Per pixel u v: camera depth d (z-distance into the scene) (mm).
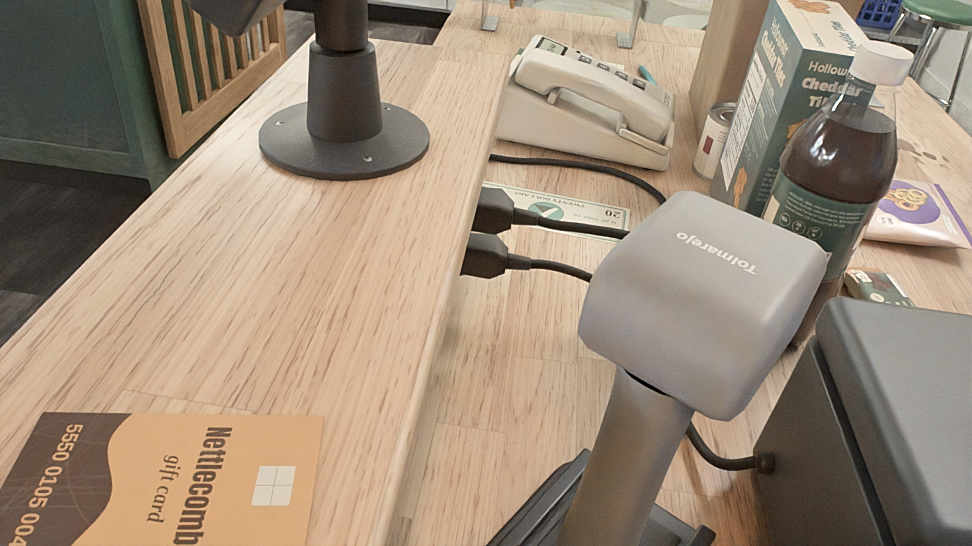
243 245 282
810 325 500
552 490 369
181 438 202
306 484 194
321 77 328
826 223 448
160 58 2004
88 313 243
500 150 739
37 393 212
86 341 232
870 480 295
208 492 189
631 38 1047
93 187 2254
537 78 705
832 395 335
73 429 201
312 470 198
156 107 2126
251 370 228
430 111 400
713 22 801
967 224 698
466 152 363
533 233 617
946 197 704
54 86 1995
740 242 249
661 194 678
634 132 711
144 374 222
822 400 341
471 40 1012
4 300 1809
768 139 517
